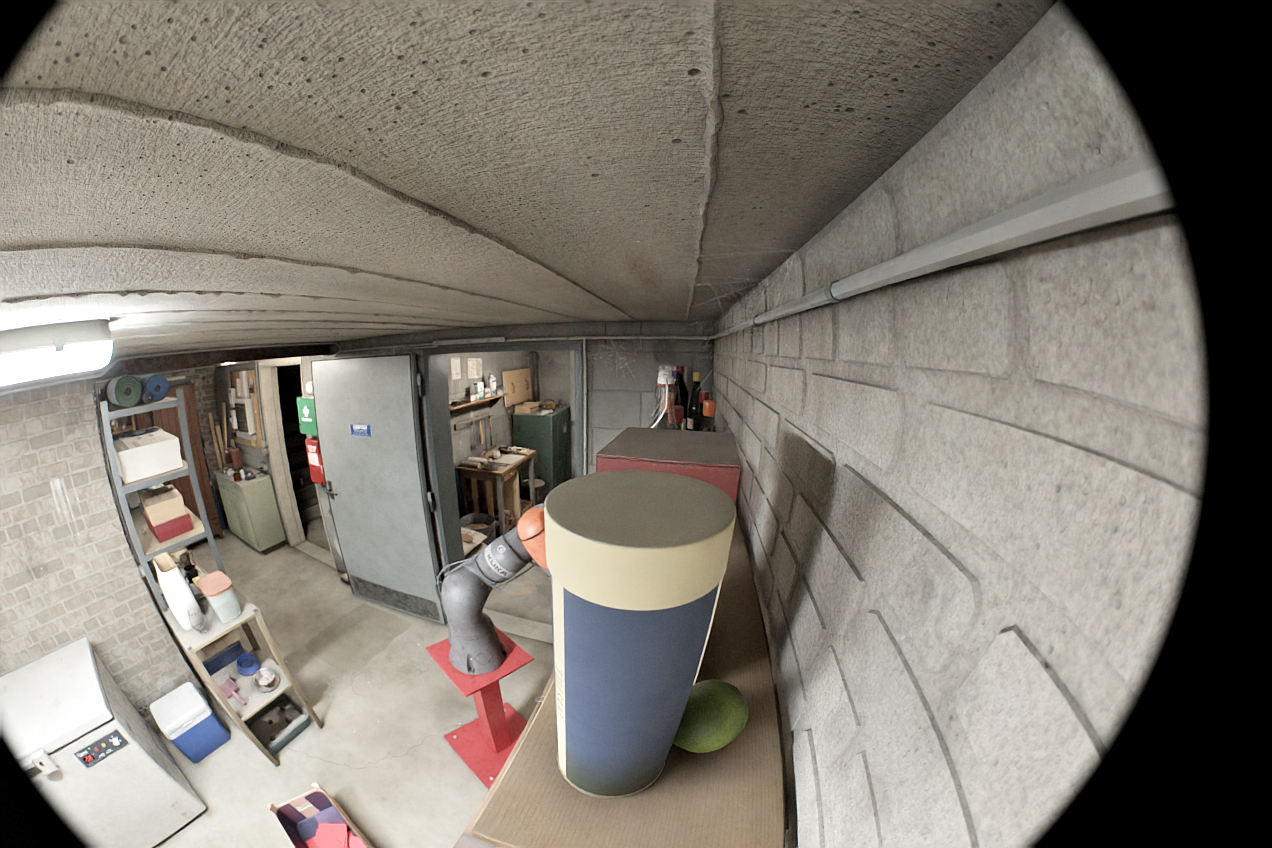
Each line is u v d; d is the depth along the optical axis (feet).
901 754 0.243
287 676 3.877
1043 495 0.170
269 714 3.915
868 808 0.221
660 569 0.466
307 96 0.360
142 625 2.815
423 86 0.417
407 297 2.595
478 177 0.802
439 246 1.381
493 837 0.475
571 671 0.576
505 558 3.637
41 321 0.540
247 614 3.574
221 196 0.558
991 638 0.193
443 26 0.289
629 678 0.514
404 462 7.297
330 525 9.343
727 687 0.781
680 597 0.479
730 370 3.545
